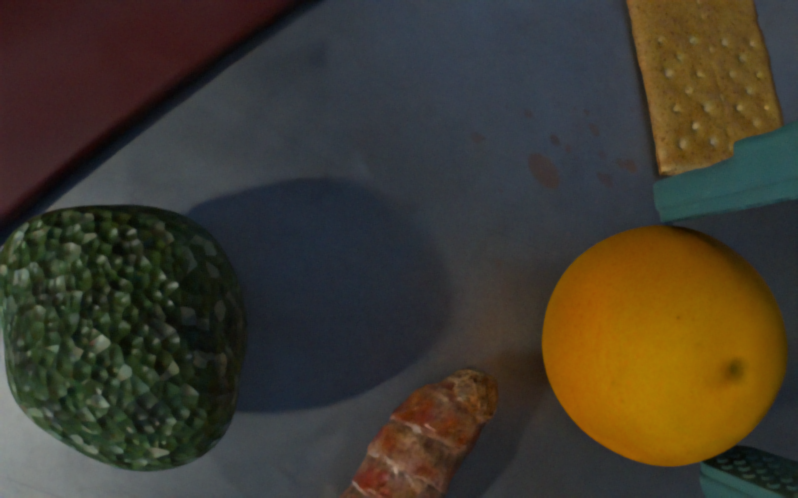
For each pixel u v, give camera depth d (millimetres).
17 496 146
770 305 125
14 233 118
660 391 121
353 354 170
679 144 197
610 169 194
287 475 163
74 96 153
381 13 183
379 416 170
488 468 175
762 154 108
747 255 203
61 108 152
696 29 202
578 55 196
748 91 206
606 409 132
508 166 186
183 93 167
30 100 150
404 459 146
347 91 178
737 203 118
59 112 151
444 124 183
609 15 201
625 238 145
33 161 149
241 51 172
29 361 106
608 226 192
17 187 147
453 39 187
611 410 131
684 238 136
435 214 180
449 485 155
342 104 177
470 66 187
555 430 181
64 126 151
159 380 109
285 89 174
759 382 120
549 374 153
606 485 183
